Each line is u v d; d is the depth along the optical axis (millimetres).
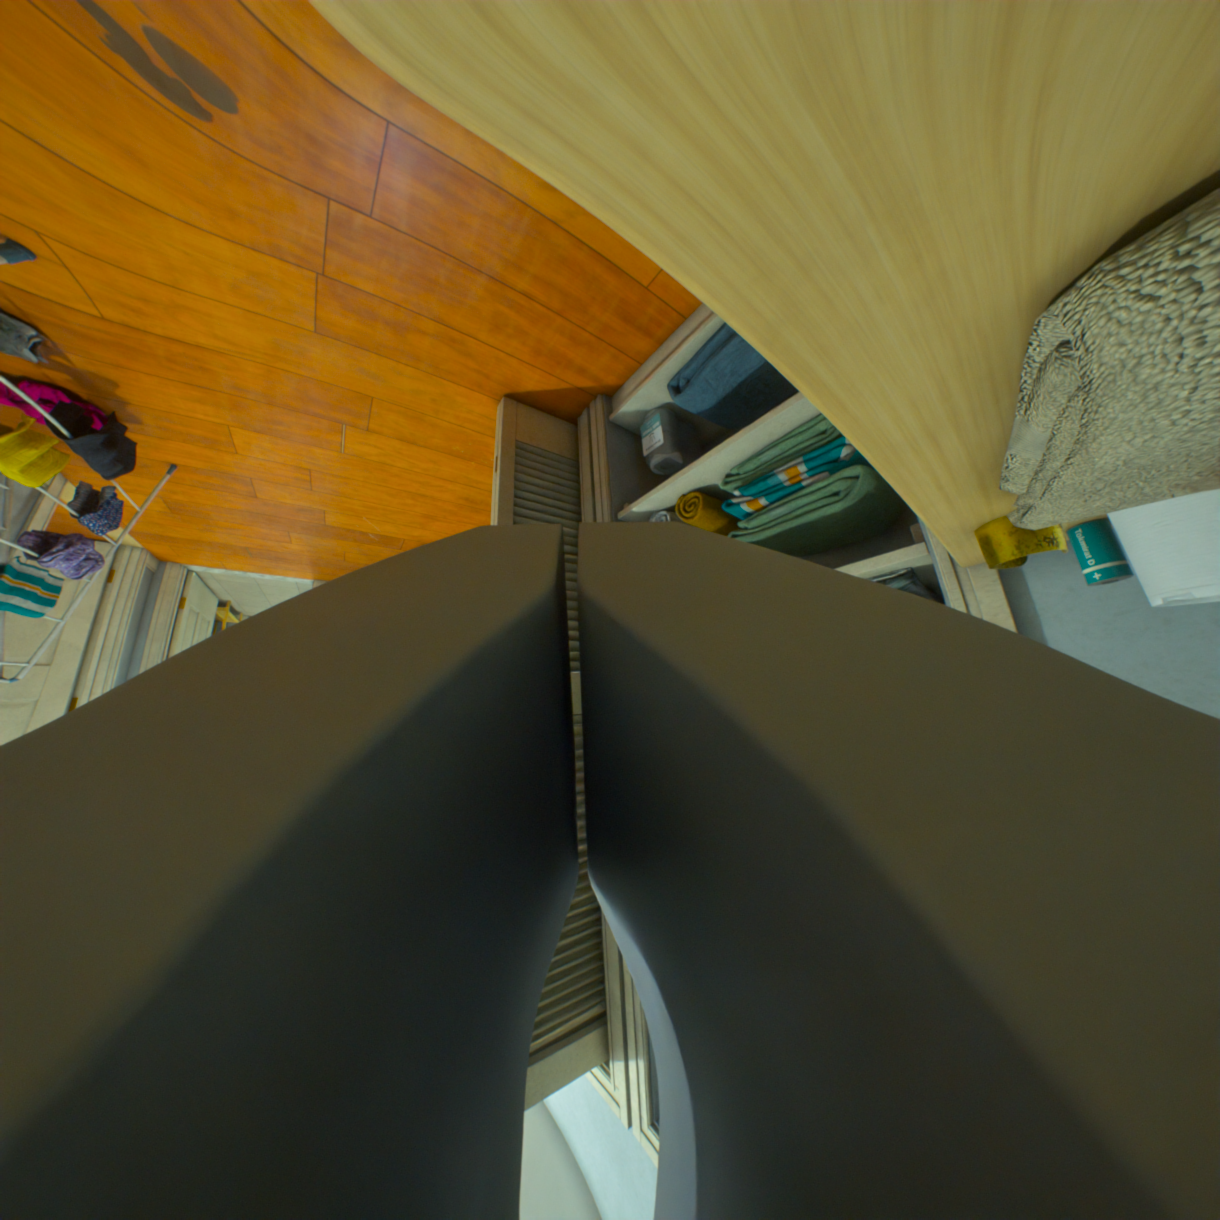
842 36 53
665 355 1028
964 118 62
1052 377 110
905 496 236
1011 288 96
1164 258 74
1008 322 108
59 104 477
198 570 2389
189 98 466
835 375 137
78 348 796
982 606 393
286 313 836
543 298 895
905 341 120
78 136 499
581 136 67
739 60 55
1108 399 93
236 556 2237
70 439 811
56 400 891
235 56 438
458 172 611
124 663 1896
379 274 787
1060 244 83
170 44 433
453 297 869
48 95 473
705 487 943
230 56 438
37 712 1492
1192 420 87
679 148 70
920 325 113
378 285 812
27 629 1532
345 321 890
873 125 63
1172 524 199
